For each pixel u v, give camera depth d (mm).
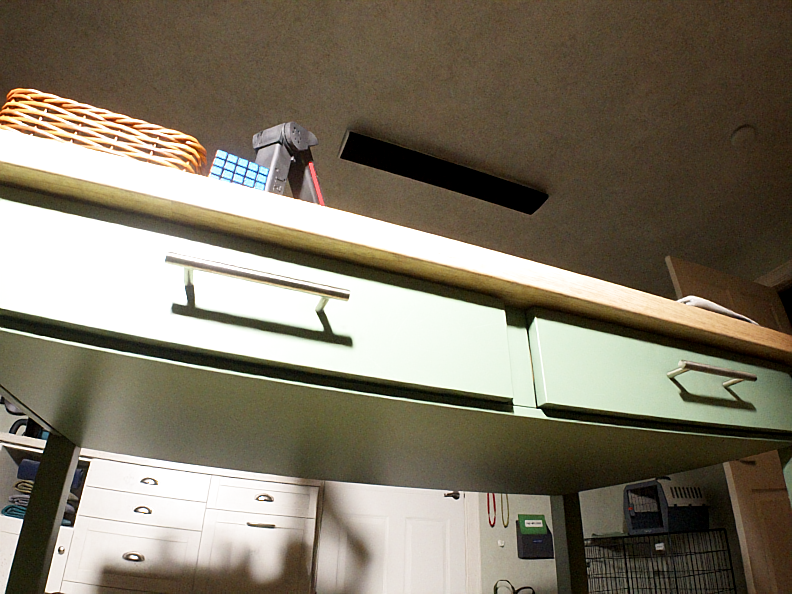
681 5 1639
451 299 526
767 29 1661
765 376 681
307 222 466
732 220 2744
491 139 2326
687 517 2587
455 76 2021
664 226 2843
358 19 1808
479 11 1752
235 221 450
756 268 2840
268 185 781
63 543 1840
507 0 1704
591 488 1075
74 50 1921
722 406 606
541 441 610
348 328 462
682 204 2652
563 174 2509
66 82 2071
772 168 2331
